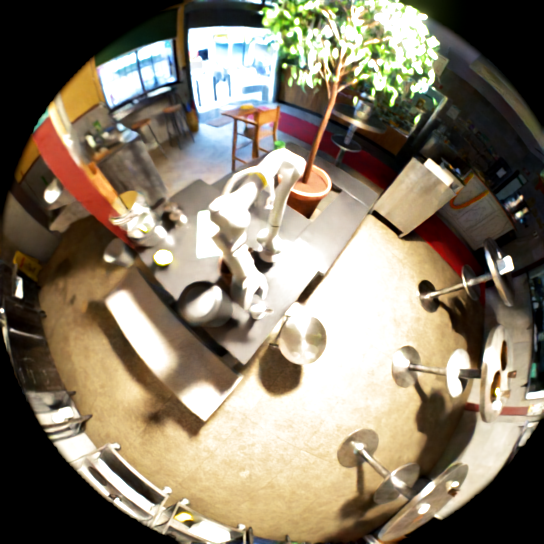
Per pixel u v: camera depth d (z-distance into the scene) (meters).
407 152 3.505
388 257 1.845
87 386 0.760
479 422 0.835
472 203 1.922
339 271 1.656
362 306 1.553
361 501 0.708
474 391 1.259
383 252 1.859
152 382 0.999
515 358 0.886
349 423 1.119
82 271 1.152
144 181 1.184
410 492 0.320
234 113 1.321
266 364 1.233
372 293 1.625
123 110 1.019
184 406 0.986
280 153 0.332
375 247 1.864
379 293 1.639
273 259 0.760
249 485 0.767
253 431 1.006
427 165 1.129
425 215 1.499
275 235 0.620
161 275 0.656
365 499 0.719
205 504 0.551
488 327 1.660
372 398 1.227
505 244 1.875
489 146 1.998
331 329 1.422
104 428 0.638
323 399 1.184
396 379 1.297
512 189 2.114
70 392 0.580
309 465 0.924
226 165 2.012
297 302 1.467
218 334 0.614
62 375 0.651
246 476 0.810
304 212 1.490
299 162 0.354
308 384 1.219
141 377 0.989
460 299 1.847
